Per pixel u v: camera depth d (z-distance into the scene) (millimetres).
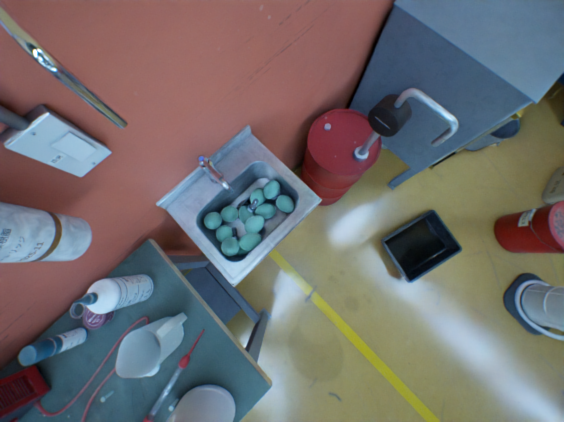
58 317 750
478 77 772
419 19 780
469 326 1424
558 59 734
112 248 693
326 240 1564
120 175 508
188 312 730
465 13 783
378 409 1334
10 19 154
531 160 1664
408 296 1472
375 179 1655
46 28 262
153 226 778
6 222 301
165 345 594
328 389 1363
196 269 1352
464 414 1318
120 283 610
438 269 1506
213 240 746
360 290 1487
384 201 1617
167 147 553
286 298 1485
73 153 362
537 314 1314
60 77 170
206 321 723
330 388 1364
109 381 689
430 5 794
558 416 1302
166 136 525
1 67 257
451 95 882
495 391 1340
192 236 711
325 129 1077
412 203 1609
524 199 1599
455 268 1505
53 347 605
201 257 1271
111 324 726
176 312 731
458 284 1482
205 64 460
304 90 859
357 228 1578
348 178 1067
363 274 1509
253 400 671
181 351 705
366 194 1631
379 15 854
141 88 399
